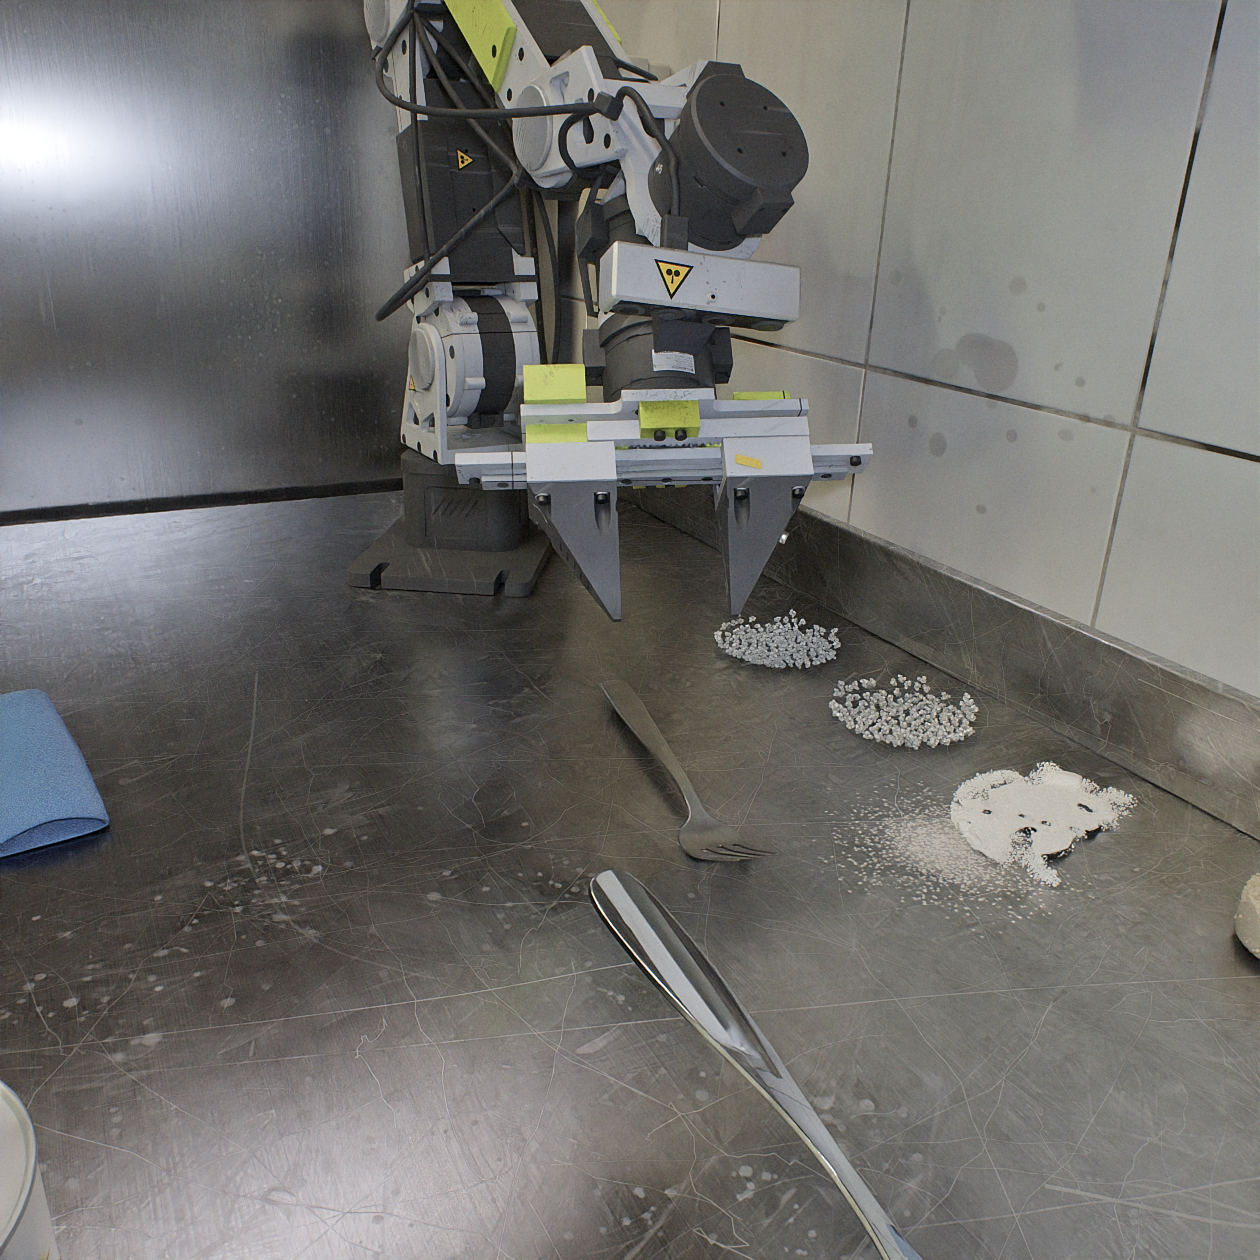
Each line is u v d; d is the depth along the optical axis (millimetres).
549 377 522
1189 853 479
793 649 662
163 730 547
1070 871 462
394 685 606
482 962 394
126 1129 319
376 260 934
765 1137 325
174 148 834
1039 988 392
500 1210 299
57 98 789
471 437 807
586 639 679
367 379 965
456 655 648
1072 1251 294
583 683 619
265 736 545
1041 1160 322
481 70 746
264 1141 317
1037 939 419
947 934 419
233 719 561
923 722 582
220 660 628
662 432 511
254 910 416
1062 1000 387
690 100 480
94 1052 346
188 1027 358
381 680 612
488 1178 308
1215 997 392
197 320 884
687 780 502
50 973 379
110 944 395
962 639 635
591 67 523
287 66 851
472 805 493
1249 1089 351
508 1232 292
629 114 527
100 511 899
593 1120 329
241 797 491
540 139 567
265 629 674
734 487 517
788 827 486
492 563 776
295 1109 328
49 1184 301
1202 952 415
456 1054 351
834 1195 307
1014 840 475
